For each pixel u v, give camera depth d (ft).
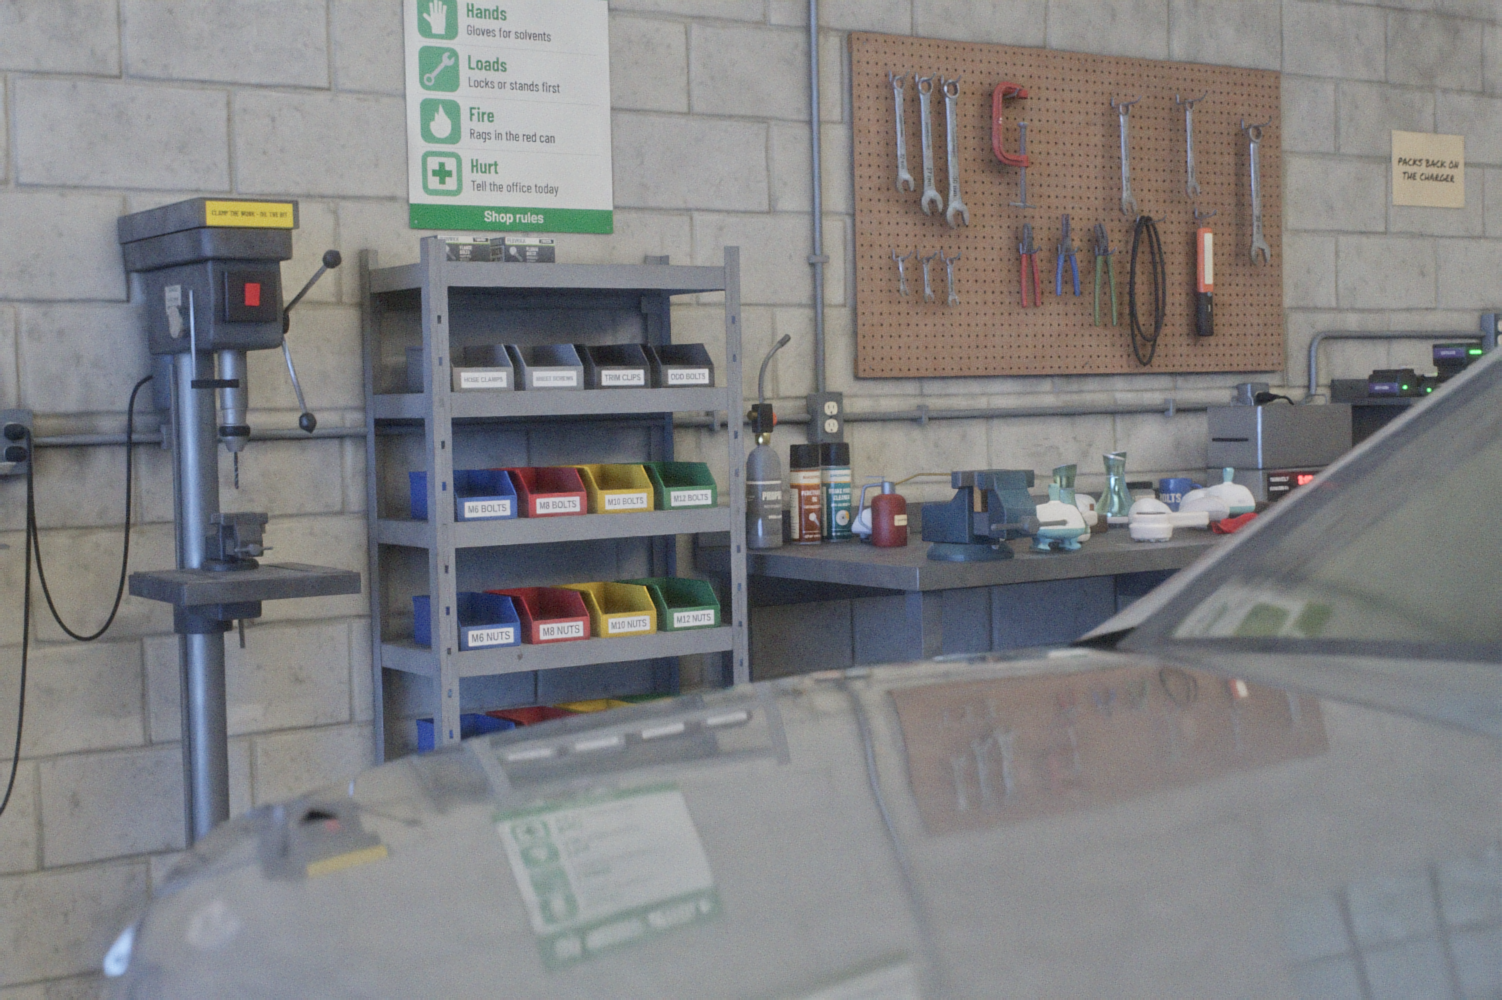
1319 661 3.233
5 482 12.512
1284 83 18.393
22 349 12.548
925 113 15.974
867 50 15.819
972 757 2.539
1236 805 2.119
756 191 15.392
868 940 1.758
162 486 13.030
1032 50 16.701
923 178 15.974
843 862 2.033
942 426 16.407
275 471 13.429
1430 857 1.846
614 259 14.749
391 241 13.824
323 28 13.523
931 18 16.231
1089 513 15.157
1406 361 19.380
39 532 12.638
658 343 14.917
